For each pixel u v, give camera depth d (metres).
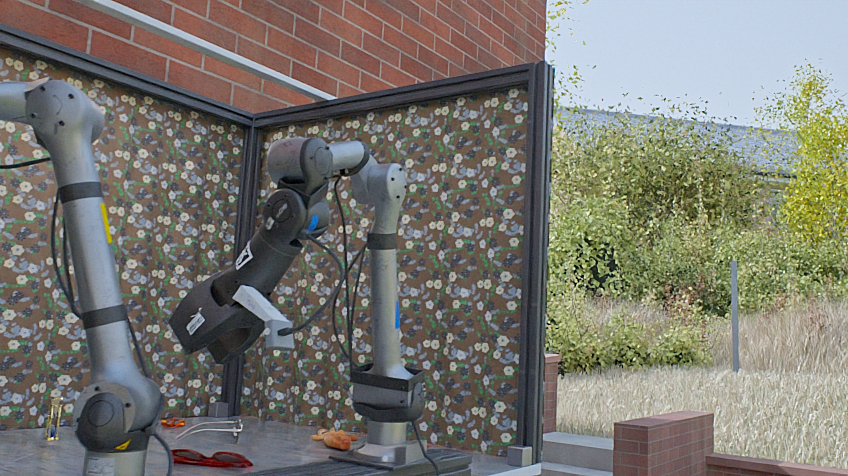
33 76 1.686
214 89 2.139
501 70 1.687
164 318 1.953
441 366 1.742
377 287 1.218
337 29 2.584
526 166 1.615
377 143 1.945
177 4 2.045
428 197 1.826
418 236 1.821
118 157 1.852
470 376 1.688
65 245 0.886
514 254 1.665
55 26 1.761
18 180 1.653
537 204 1.587
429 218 1.816
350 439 1.610
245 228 2.112
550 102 1.641
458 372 1.697
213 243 2.085
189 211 2.016
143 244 1.897
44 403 1.692
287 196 0.982
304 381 1.964
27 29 1.707
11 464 1.243
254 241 1.010
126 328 0.858
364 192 1.202
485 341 1.671
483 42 3.405
